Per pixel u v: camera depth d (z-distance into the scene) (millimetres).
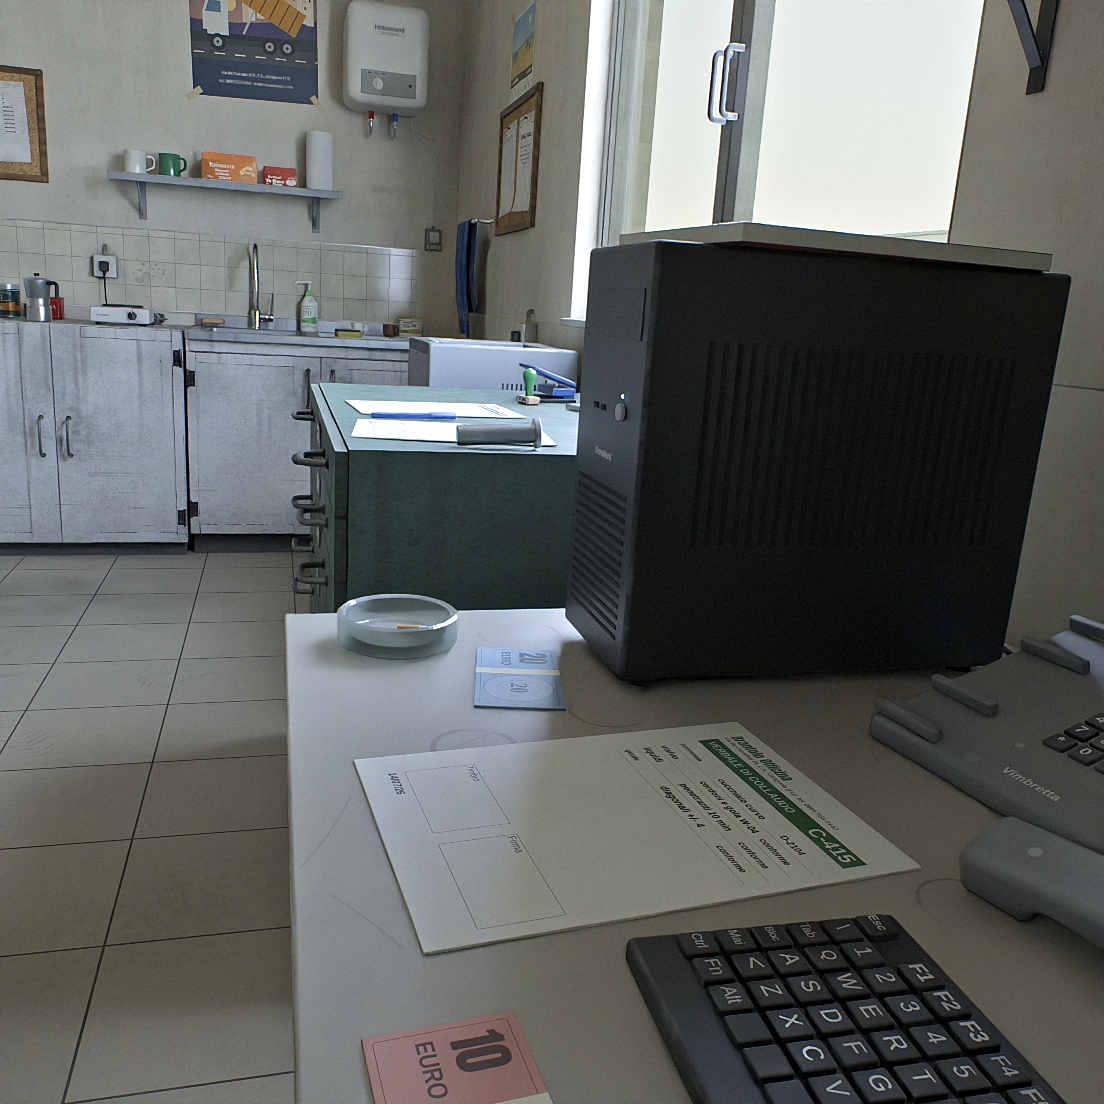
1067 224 1006
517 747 692
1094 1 971
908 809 643
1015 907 521
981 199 1128
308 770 644
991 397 827
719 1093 379
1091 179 976
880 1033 411
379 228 4314
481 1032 419
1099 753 647
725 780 663
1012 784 640
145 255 4093
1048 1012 457
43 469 3650
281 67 4055
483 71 3829
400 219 4327
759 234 703
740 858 568
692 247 728
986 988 471
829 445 799
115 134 3963
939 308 793
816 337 772
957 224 1168
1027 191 1059
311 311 4227
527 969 464
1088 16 978
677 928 502
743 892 534
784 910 524
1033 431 847
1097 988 477
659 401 751
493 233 3665
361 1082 391
